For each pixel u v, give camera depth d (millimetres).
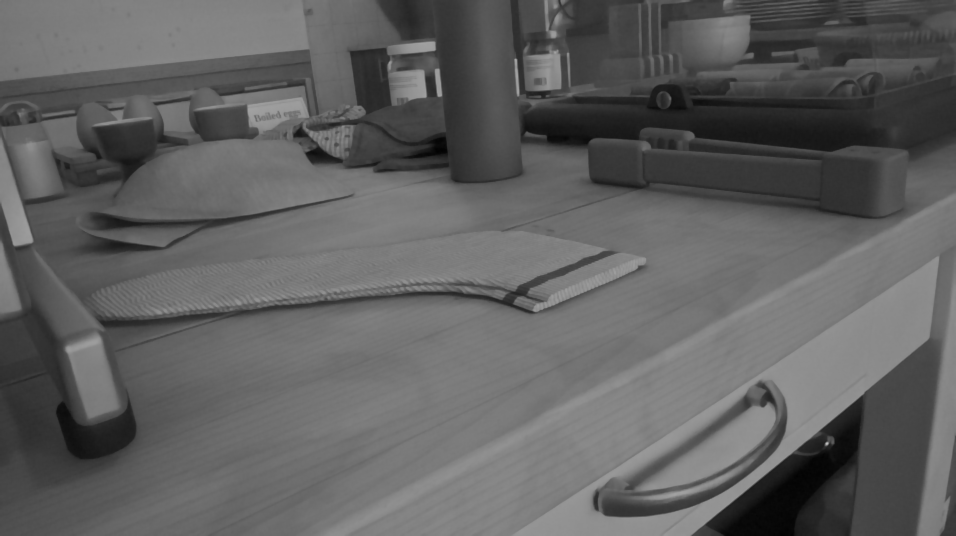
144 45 1975
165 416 215
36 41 1810
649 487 317
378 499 166
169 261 386
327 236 406
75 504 174
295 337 266
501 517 190
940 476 583
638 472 308
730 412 350
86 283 360
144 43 1974
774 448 315
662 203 408
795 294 273
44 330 186
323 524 159
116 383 183
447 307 281
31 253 263
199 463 188
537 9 2912
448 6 479
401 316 276
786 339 276
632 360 222
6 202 269
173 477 182
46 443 205
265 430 201
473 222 406
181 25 2026
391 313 280
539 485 198
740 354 255
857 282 309
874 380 473
